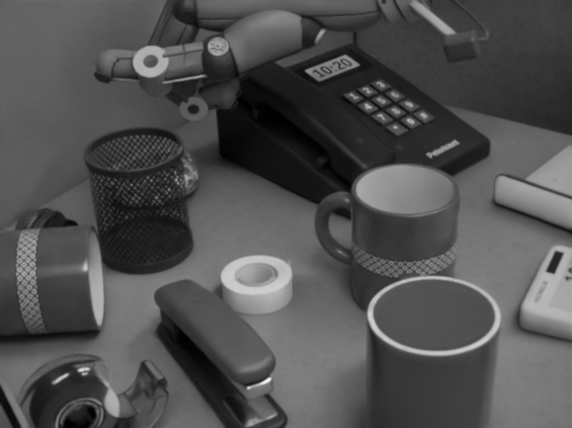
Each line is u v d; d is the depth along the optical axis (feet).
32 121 2.907
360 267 2.366
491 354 1.806
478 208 2.827
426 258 2.278
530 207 2.723
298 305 2.455
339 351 2.279
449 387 1.785
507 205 2.787
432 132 3.071
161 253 2.608
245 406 2.079
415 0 2.553
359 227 2.317
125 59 2.562
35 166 2.964
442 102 4.148
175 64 2.558
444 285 1.952
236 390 2.135
